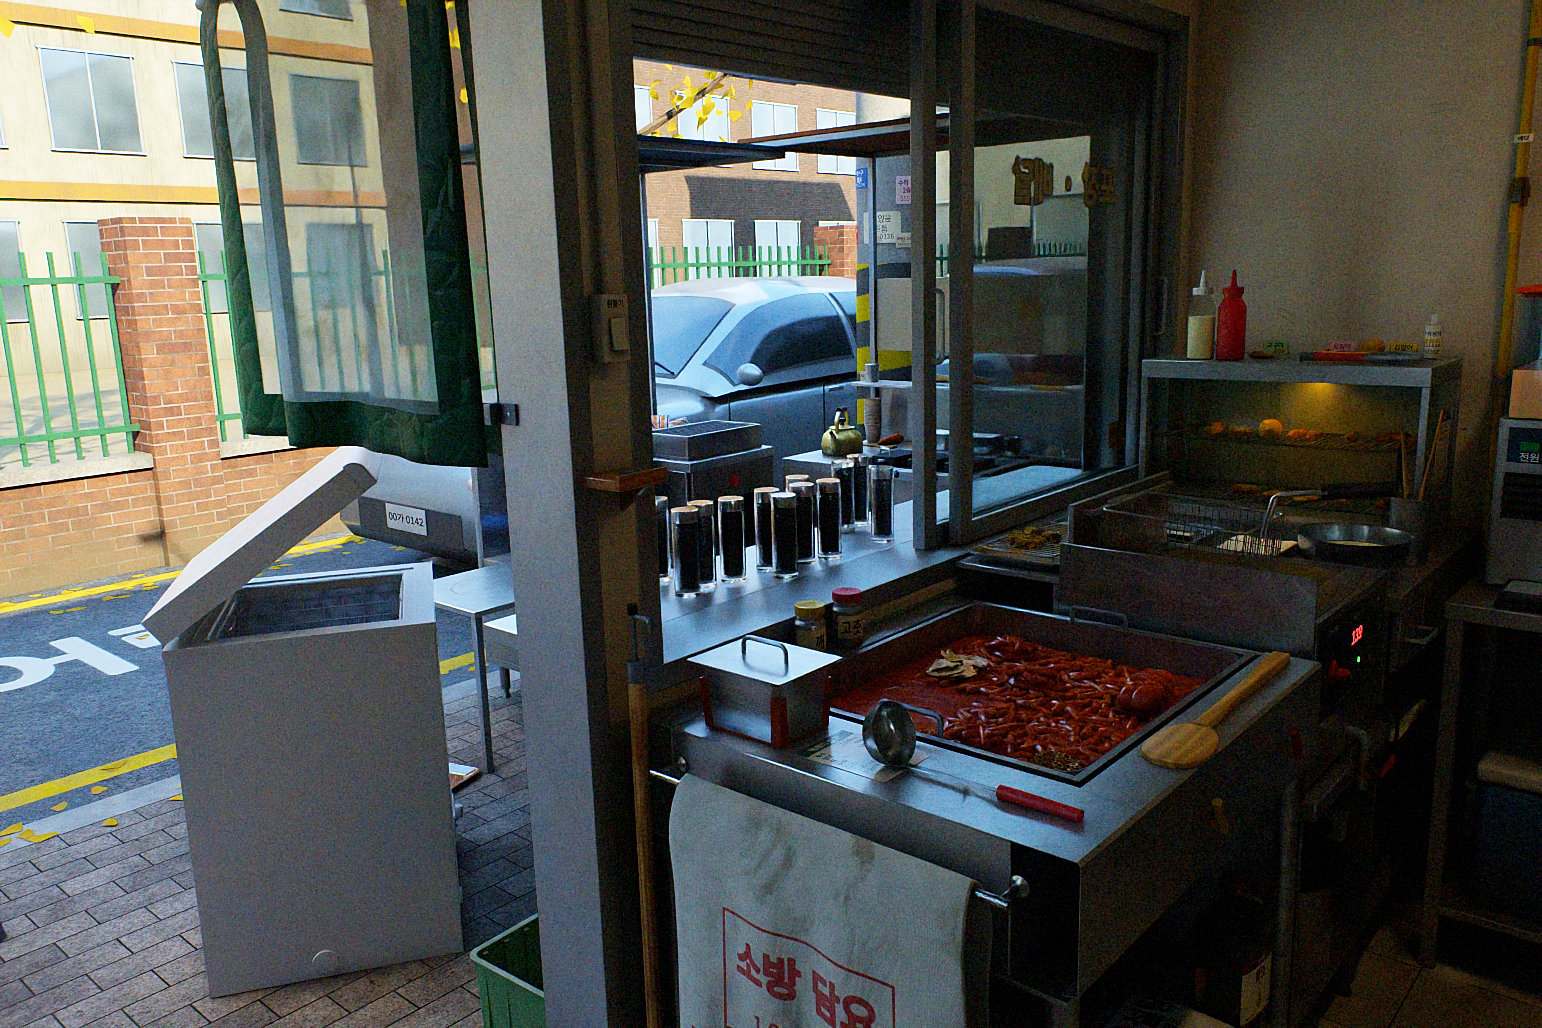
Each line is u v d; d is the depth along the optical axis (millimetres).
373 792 2534
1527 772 2351
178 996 2528
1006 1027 1994
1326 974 2223
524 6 1484
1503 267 2580
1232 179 2925
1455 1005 2367
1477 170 2582
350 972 2594
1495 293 2598
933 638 2148
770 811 1503
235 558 2366
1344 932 2357
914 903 1344
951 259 2315
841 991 1425
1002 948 1362
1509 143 2535
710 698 1670
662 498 2194
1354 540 2459
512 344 1619
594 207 1561
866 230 5363
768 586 2158
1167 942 2162
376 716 2506
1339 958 2283
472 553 5242
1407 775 2875
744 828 1516
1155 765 1511
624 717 1705
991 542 2350
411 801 2561
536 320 1575
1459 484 2708
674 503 4094
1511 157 2537
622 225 1598
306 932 2548
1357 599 2065
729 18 1974
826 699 1661
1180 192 2941
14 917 2870
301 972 2561
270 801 2476
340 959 2581
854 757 1565
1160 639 2008
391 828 2560
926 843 1410
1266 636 1945
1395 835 2740
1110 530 2279
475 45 1562
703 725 1693
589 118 1539
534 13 1474
